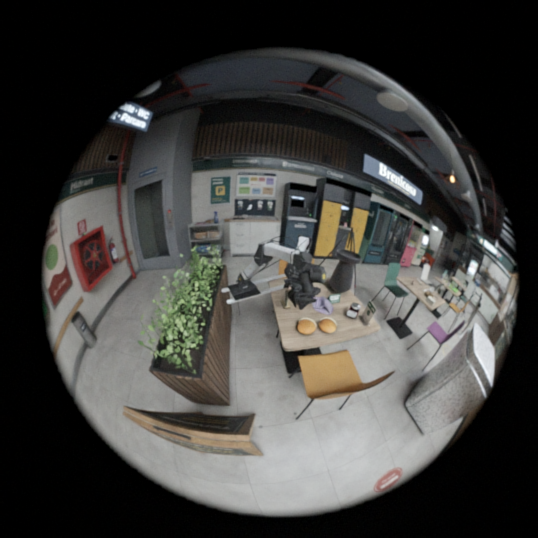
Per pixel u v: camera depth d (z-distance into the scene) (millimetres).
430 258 4635
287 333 808
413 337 1595
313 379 822
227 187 2917
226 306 1444
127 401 519
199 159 2313
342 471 338
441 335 1037
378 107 737
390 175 3049
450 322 1769
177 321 552
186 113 1019
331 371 876
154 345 1225
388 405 844
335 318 934
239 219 2992
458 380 305
